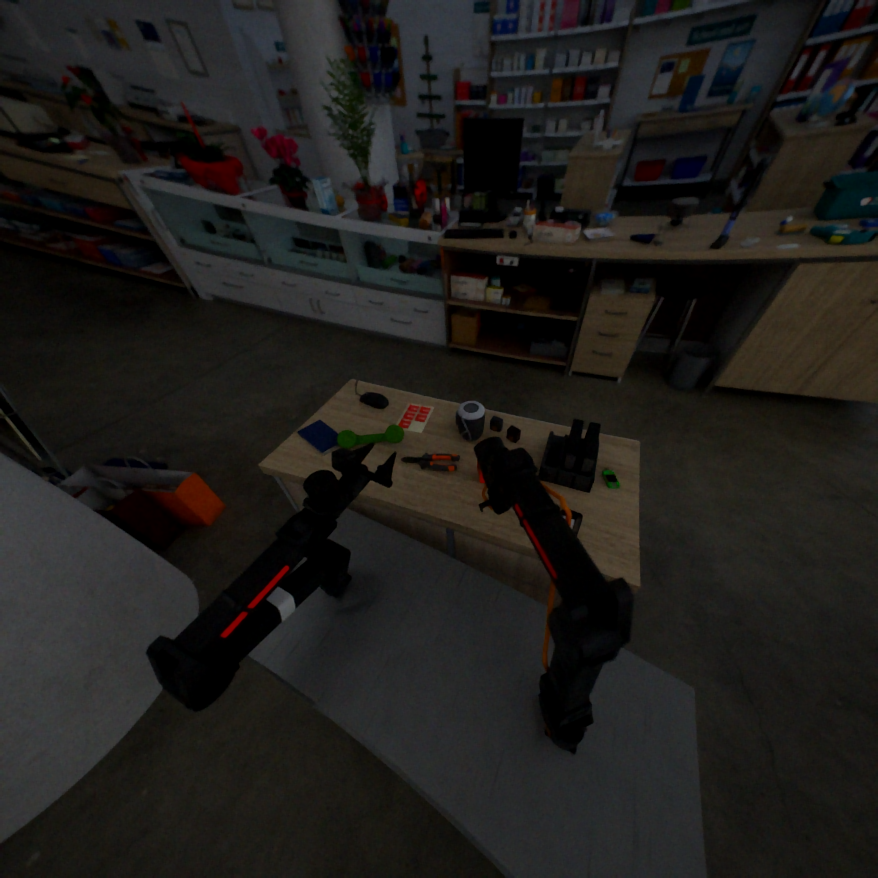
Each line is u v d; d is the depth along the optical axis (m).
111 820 1.381
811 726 1.498
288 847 1.297
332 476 0.737
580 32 6.075
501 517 0.970
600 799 0.677
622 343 2.758
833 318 2.325
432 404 1.334
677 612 1.730
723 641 1.660
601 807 0.671
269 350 3.446
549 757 0.706
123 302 4.012
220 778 1.409
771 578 1.855
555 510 0.525
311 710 1.503
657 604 1.750
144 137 5.959
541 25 5.935
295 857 1.284
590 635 0.469
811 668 1.617
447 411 1.303
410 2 6.577
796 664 1.622
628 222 2.740
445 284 2.914
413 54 6.887
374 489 1.048
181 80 5.943
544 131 6.719
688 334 3.179
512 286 3.169
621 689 0.772
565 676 0.555
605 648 0.473
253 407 2.847
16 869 1.348
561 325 3.264
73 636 1.275
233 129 5.944
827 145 3.979
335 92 3.862
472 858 1.262
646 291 2.576
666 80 6.099
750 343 2.511
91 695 1.363
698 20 5.762
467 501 1.010
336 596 0.896
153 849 1.329
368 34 3.591
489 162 2.750
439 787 0.683
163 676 0.632
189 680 0.595
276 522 2.098
